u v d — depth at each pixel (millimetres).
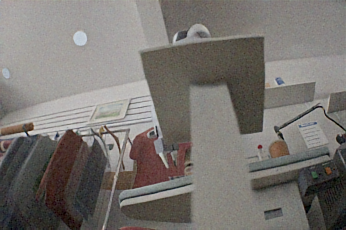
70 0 2251
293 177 849
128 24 2465
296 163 839
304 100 1901
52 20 2389
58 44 2595
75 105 2802
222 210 327
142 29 2296
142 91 2678
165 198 939
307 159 838
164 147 1168
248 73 617
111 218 1420
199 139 465
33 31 2456
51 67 2795
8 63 2727
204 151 436
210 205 340
